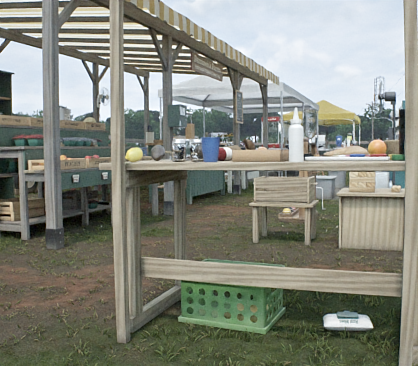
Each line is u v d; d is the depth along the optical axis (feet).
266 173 33.077
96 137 18.268
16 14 19.626
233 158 6.004
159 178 7.151
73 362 5.468
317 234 13.803
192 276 6.360
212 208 20.232
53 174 11.900
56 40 11.889
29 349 5.815
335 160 5.796
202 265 6.302
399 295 5.479
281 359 5.531
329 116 64.352
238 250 11.769
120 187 5.929
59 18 12.102
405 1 4.694
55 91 11.909
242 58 24.581
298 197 12.279
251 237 13.367
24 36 23.444
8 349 5.796
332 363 5.379
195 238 13.453
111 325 6.699
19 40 23.119
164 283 8.846
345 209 11.737
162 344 6.025
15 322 6.761
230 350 5.821
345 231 11.766
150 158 17.831
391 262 10.185
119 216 5.958
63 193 16.826
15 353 5.682
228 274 6.187
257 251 11.620
